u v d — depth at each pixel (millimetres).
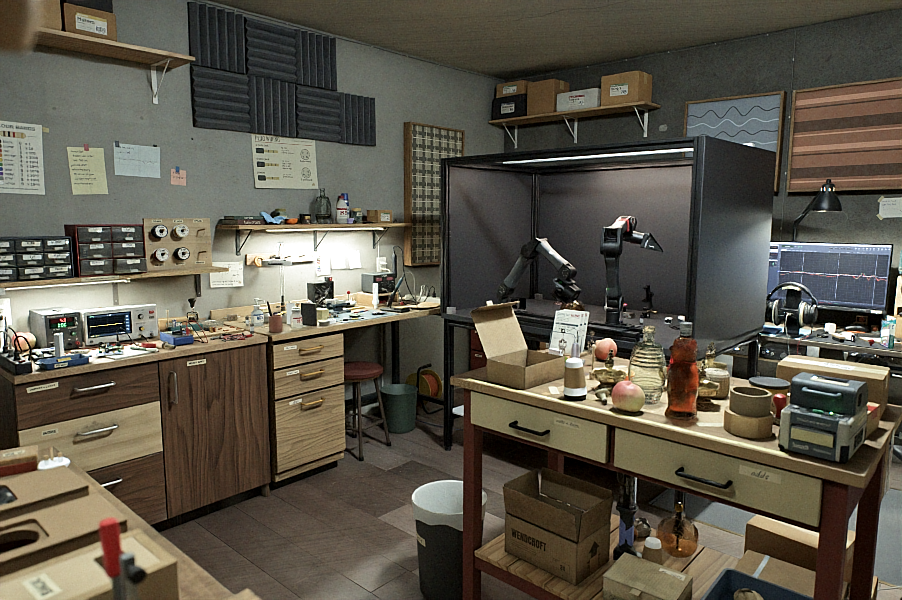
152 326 2808
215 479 2761
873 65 3339
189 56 2873
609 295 2816
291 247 3643
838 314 3560
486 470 3310
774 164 3007
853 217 3466
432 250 4445
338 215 3646
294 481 3156
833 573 1284
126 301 2986
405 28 3610
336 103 3736
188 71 3108
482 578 2327
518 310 3236
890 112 3256
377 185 4089
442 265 3457
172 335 2691
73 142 2760
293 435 3049
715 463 1411
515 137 4962
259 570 2377
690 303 2501
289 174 3586
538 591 1828
